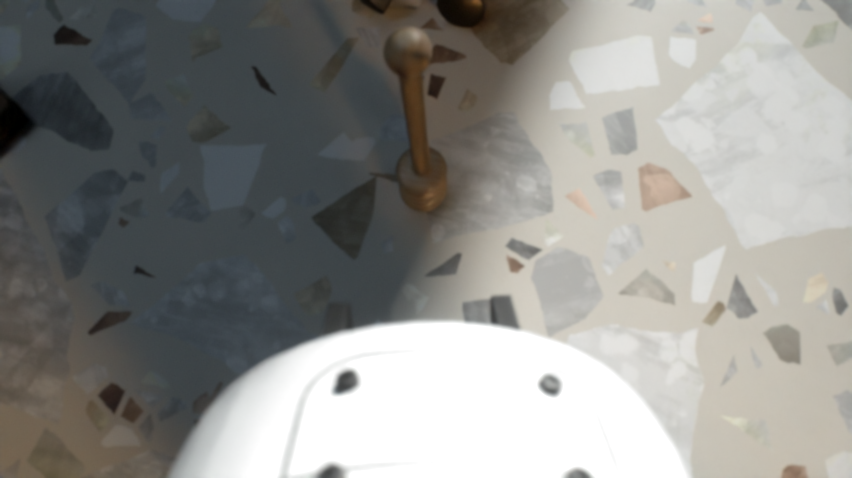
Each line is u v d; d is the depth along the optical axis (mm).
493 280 229
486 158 243
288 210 239
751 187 236
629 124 245
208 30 263
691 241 231
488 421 60
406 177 214
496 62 255
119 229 239
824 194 234
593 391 70
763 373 216
